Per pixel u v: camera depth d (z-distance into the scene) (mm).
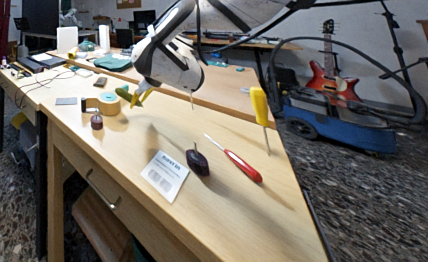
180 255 302
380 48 1722
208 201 322
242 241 264
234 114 596
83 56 1490
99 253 587
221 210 306
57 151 681
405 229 760
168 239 319
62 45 1657
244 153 429
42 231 718
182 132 513
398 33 1659
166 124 553
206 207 312
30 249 733
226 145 457
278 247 256
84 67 1247
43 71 1215
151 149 452
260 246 258
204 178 367
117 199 402
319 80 1651
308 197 402
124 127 545
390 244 713
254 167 389
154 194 337
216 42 2203
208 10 293
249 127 526
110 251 579
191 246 275
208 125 542
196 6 308
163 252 325
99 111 634
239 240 265
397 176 1001
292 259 243
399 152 1167
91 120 550
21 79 1065
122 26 4275
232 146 453
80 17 5655
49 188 670
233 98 675
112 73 1038
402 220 792
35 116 804
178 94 741
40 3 3577
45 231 728
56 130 647
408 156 1133
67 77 1055
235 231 276
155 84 502
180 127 536
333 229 768
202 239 268
